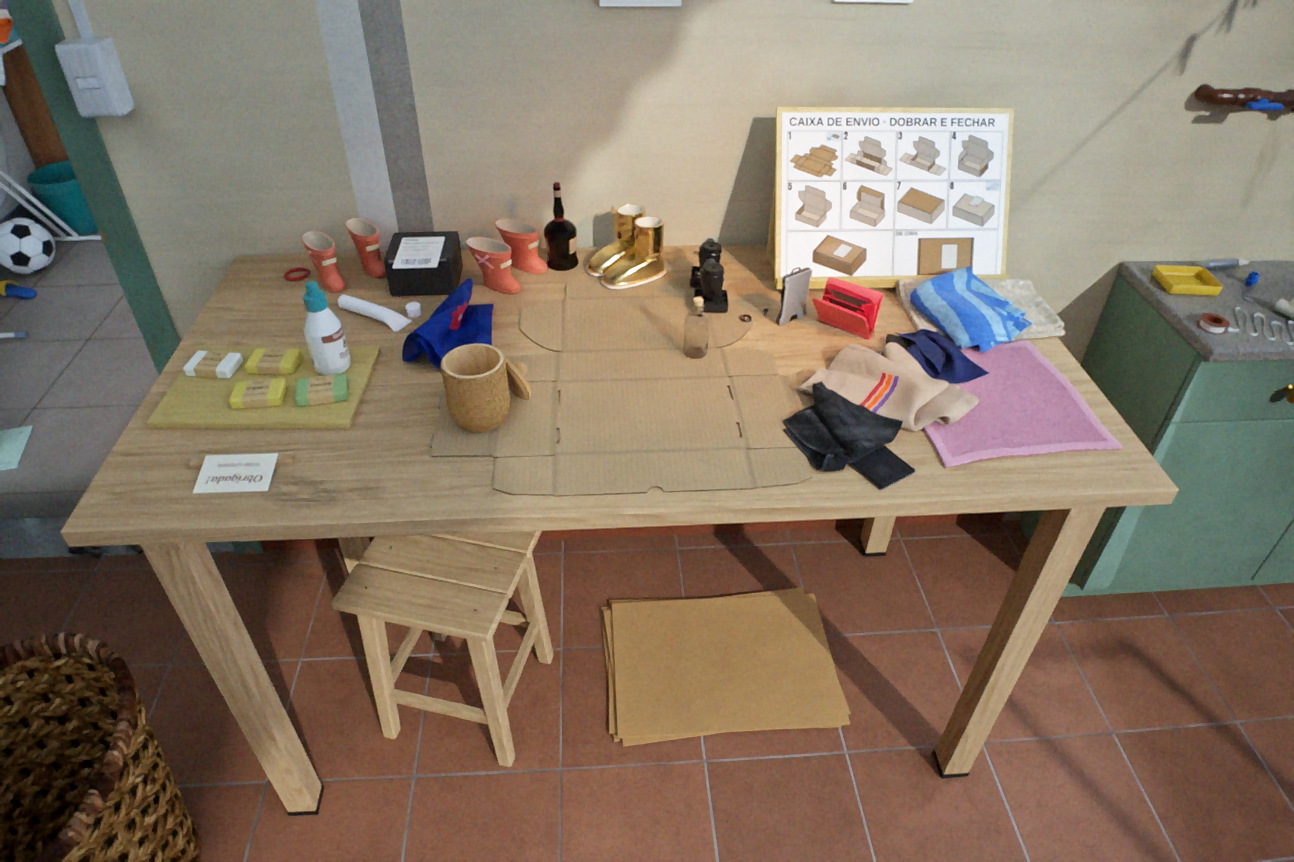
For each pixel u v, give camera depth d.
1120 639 1.981
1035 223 1.710
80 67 1.337
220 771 1.687
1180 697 1.857
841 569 2.144
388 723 1.718
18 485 2.326
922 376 1.305
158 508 1.082
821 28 1.439
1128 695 1.861
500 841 1.593
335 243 1.631
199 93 1.432
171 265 1.634
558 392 1.291
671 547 2.194
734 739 1.770
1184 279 1.712
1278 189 1.694
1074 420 1.252
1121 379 1.797
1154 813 1.648
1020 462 1.182
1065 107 1.557
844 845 1.598
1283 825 1.624
